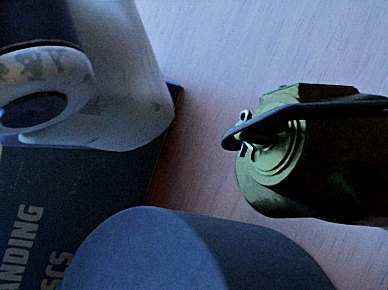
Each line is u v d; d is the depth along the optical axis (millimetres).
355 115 185
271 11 331
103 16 96
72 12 90
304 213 218
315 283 264
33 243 364
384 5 276
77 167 362
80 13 91
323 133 191
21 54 78
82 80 82
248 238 271
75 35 84
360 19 285
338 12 296
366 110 182
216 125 348
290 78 312
